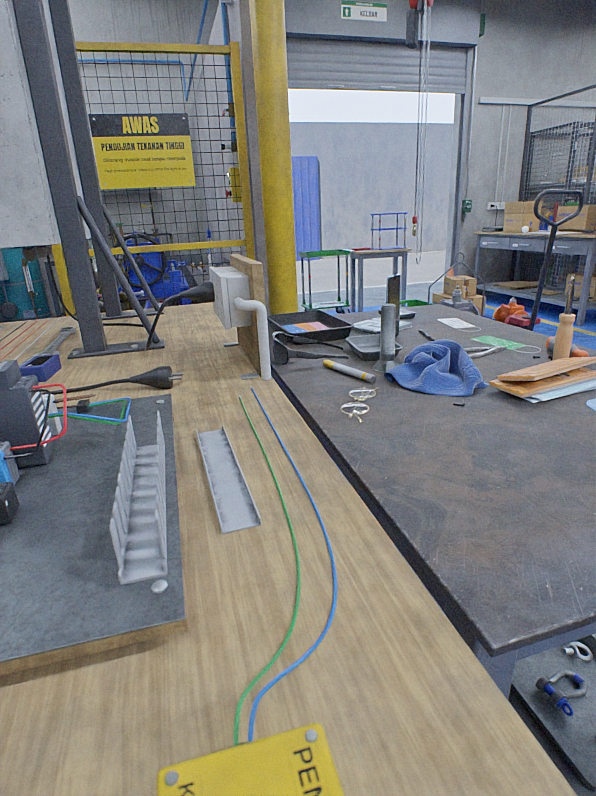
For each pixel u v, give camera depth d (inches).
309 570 13.05
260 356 28.23
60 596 11.36
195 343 38.35
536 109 216.88
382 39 183.27
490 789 7.77
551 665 36.99
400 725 8.90
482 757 8.26
